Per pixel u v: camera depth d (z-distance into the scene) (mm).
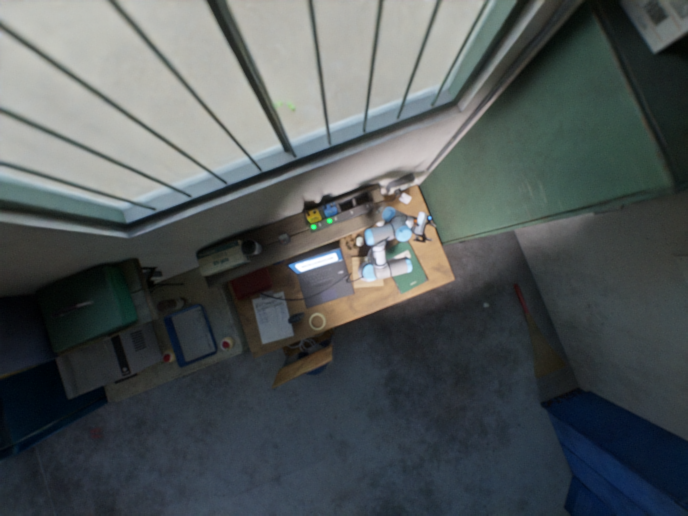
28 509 2124
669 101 463
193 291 1457
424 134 834
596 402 1947
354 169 903
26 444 1120
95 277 840
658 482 1346
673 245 1224
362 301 1482
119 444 2154
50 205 537
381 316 2216
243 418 2166
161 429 2161
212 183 726
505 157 812
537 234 2016
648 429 1619
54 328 830
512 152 777
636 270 1420
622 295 1545
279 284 1489
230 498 2126
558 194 679
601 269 1613
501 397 2172
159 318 1448
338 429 2159
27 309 860
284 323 1471
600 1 476
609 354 1780
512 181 820
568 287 1912
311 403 2172
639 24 466
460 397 2173
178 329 1436
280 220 1161
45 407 1225
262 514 2118
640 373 1613
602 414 1834
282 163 729
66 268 795
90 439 2157
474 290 2228
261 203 883
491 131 829
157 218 755
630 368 1667
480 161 935
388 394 2176
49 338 888
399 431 2157
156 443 2154
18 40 266
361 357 2195
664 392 1513
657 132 462
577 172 610
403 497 2124
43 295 836
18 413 1131
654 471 1398
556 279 1996
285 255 1149
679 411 1470
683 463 1384
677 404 1467
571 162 615
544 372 2156
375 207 1162
